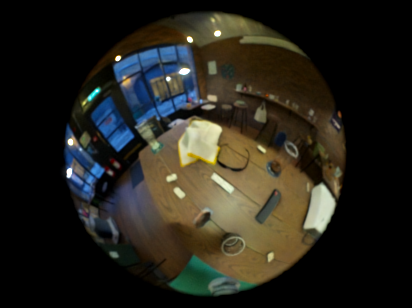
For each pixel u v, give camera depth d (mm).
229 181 300
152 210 1031
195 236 182
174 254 525
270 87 984
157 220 918
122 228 622
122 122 1155
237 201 246
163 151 458
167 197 284
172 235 765
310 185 159
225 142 434
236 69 1191
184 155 413
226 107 1998
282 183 240
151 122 1444
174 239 720
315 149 608
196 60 1365
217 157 358
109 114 780
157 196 287
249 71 1036
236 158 361
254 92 1367
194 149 302
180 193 285
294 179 225
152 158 435
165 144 498
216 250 139
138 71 731
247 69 1024
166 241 680
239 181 292
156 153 455
